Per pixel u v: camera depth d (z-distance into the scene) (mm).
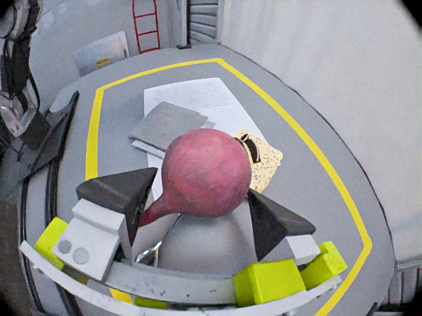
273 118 284
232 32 485
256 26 368
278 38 322
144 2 1067
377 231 138
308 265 57
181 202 86
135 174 78
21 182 131
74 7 519
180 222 168
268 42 361
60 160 197
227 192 80
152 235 156
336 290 97
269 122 275
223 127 257
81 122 256
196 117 252
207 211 85
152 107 280
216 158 78
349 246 137
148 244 149
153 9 1229
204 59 444
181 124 239
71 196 165
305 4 164
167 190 91
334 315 65
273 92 347
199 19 791
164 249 148
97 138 231
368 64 125
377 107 148
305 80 323
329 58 212
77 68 1286
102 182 54
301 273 54
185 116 250
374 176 196
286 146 244
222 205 83
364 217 162
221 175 77
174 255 145
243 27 416
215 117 270
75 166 195
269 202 92
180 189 81
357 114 210
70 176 183
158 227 162
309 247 53
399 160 115
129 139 233
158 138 219
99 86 346
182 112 256
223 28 518
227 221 172
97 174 192
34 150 164
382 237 125
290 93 359
